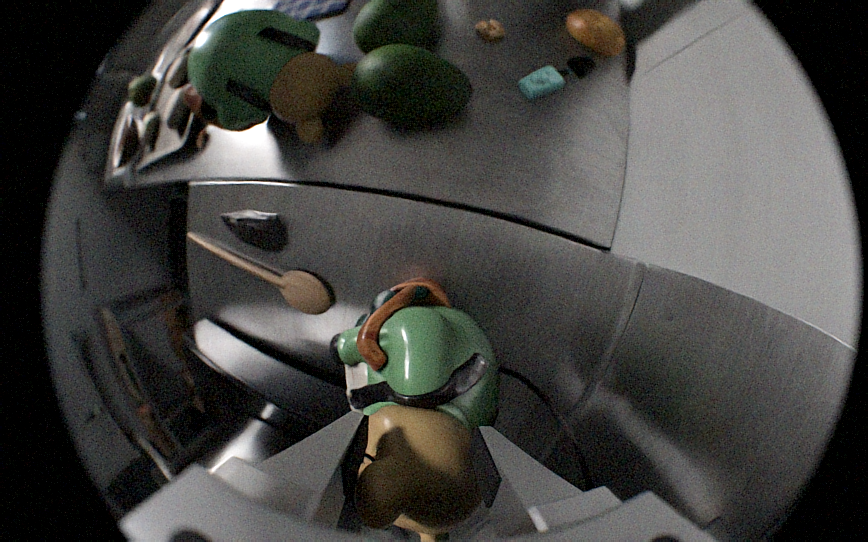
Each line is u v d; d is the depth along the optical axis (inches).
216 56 2.21
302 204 7.92
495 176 7.60
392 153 7.46
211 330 8.52
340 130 7.20
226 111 4.02
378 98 5.09
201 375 7.14
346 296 8.80
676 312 4.31
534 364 9.35
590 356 7.29
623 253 7.30
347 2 5.12
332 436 2.22
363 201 7.90
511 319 8.86
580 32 4.98
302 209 7.97
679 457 2.60
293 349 9.58
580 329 8.42
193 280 8.95
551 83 6.04
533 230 8.02
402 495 2.31
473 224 8.03
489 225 8.03
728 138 2.21
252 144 7.15
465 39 6.08
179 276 47.07
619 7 4.36
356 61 6.35
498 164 7.48
